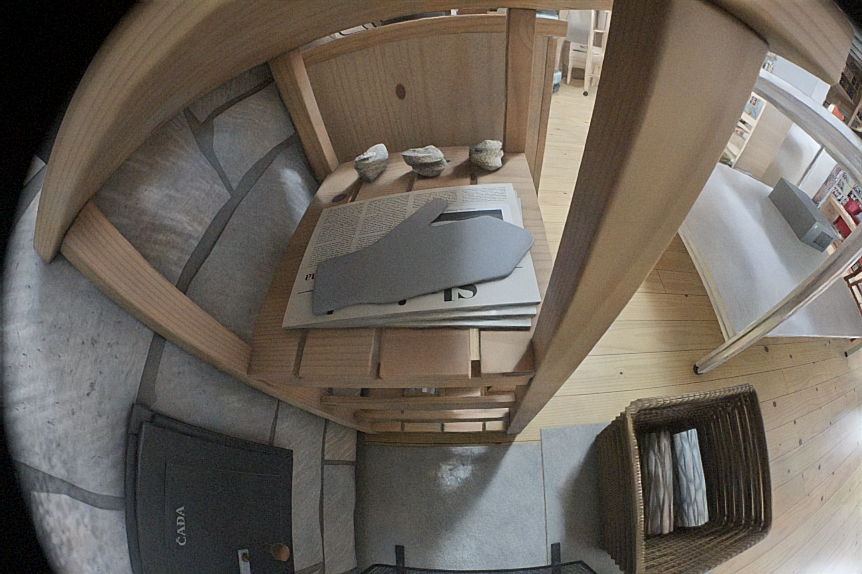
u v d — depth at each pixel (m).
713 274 0.664
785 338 0.826
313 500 0.426
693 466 0.520
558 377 0.273
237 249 0.277
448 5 0.149
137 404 0.126
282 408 0.400
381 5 0.083
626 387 0.760
